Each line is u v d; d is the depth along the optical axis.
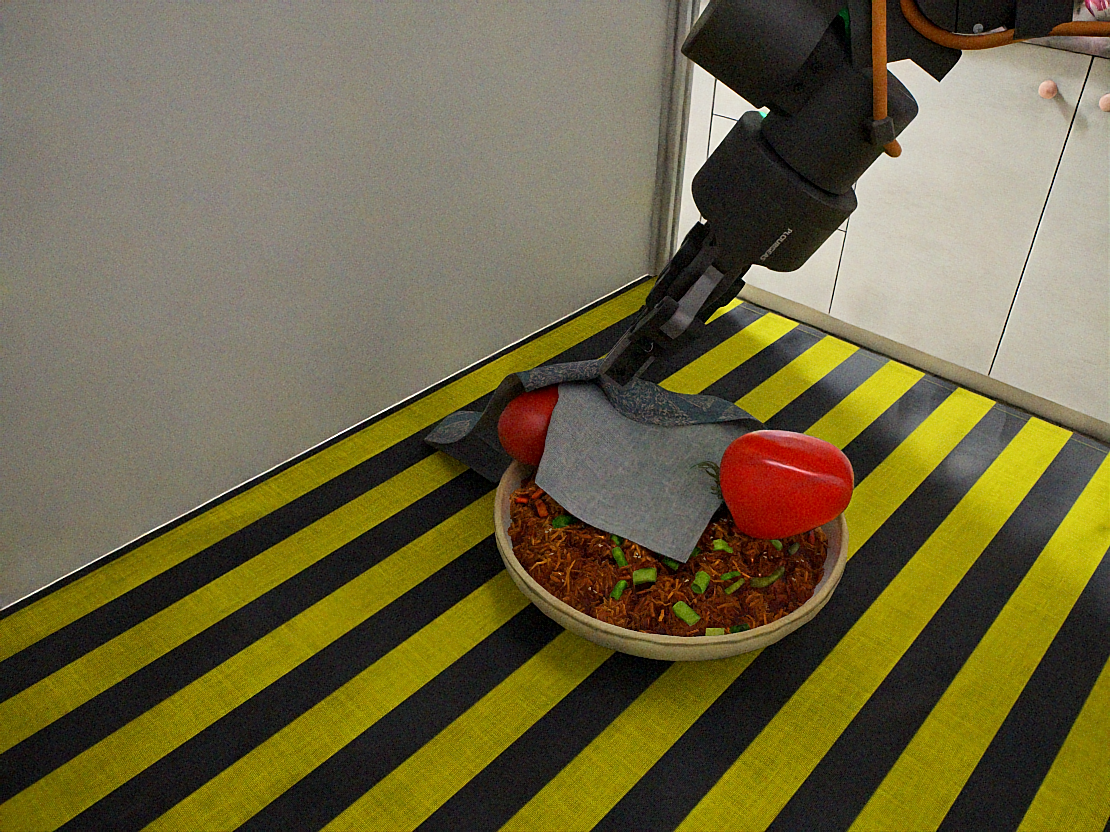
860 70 0.410
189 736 0.474
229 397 0.606
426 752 0.470
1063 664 0.523
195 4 0.485
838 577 0.499
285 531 0.605
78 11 0.444
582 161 0.778
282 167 0.565
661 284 0.504
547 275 0.806
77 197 0.480
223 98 0.518
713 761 0.468
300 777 0.457
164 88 0.491
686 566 0.500
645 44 0.777
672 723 0.487
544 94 0.711
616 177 0.822
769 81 0.417
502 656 0.523
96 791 0.447
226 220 0.551
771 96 0.423
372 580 0.570
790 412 0.729
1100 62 1.826
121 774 0.455
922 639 0.537
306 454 0.674
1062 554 0.599
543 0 0.670
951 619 0.551
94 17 0.450
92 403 0.534
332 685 0.504
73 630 0.531
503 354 0.794
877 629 0.543
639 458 0.548
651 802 0.449
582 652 0.526
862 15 0.399
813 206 0.439
